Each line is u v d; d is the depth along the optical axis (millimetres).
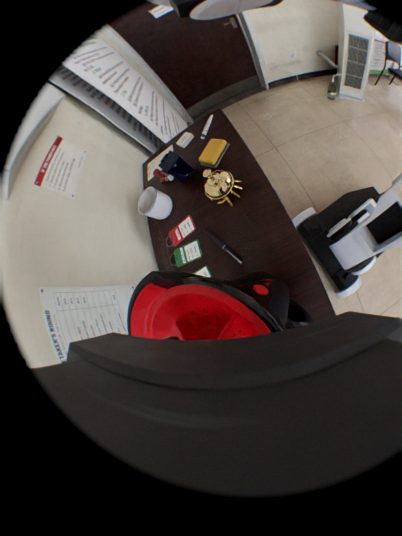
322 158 1133
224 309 102
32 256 77
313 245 889
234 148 443
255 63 1066
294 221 948
